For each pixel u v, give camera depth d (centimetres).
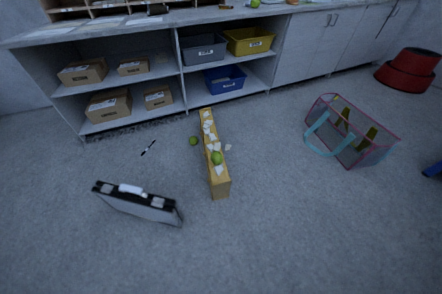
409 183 81.5
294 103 142.6
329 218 72.4
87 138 120.4
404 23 161.1
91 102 121.1
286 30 117.4
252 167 96.0
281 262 61.6
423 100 134.6
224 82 136.9
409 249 60.5
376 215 71.5
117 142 116.4
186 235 70.7
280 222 72.7
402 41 168.6
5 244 68.7
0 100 138.8
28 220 76.8
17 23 113.8
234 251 65.4
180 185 89.4
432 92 142.6
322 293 53.7
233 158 101.7
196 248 66.8
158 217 67.8
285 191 83.7
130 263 63.6
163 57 134.2
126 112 123.9
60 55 110.6
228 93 145.9
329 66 159.7
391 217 70.2
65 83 99.3
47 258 65.0
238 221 74.1
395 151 97.6
